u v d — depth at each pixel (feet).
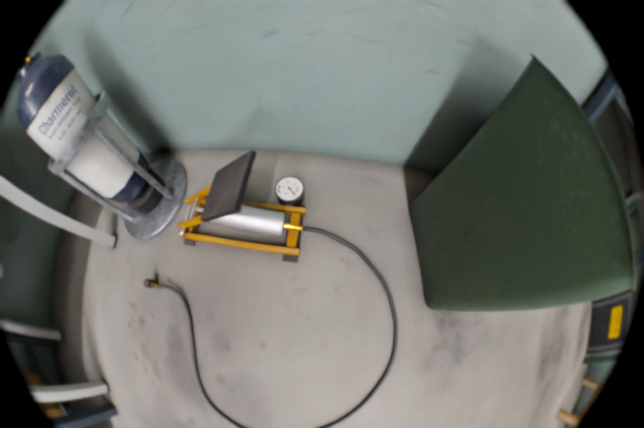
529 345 0.989
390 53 0.752
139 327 1.069
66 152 0.423
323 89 1.048
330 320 1.201
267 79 0.996
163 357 1.010
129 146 0.948
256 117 1.304
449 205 0.974
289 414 0.937
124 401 0.725
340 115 1.233
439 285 1.069
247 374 1.040
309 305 1.234
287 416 0.929
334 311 1.223
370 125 1.278
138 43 0.557
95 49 0.396
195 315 1.165
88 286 1.108
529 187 0.439
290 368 1.075
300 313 1.214
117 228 1.361
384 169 1.626
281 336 1.154
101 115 0.571
